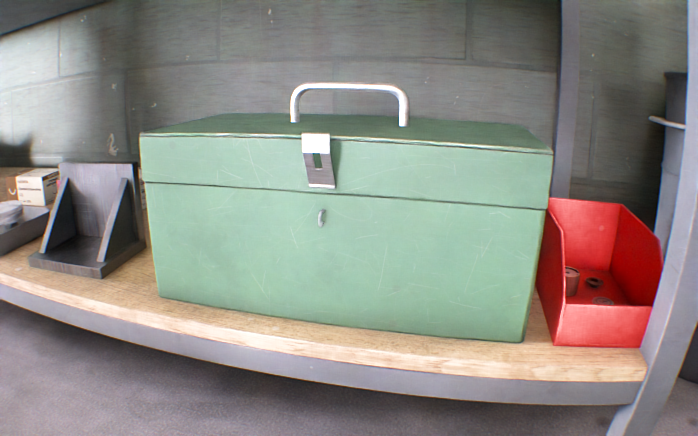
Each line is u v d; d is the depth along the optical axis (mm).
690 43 307
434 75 1010
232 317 482
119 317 494
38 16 1027
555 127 919
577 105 955
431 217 416
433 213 415
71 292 510
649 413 381
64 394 621
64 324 826
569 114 883
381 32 1006
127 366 723
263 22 1055
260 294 480
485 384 415
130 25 1128
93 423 572
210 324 466
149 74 1159
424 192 411
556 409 633
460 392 423
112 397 638
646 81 894
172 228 481
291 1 1026
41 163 1341
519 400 413
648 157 944
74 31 1171
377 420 635
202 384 698
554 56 935
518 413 634
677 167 654
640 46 872
